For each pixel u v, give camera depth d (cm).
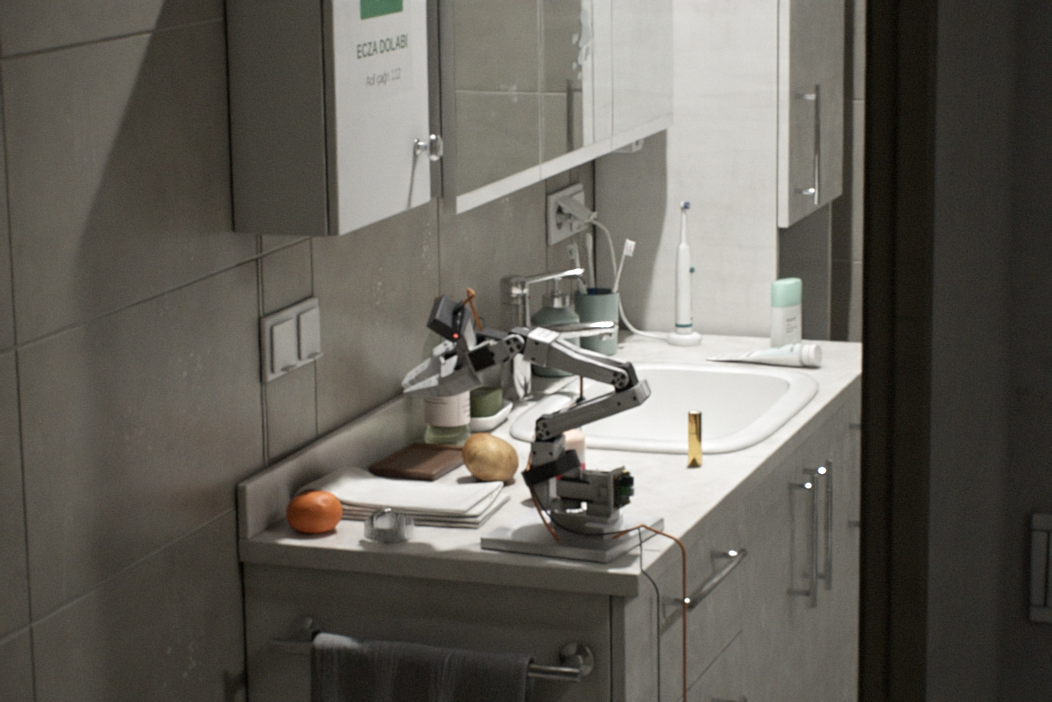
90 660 299.4
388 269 374.9
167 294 312.1
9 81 276.3
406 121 340.8
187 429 319.0
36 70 281.3
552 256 441.0
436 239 391.5
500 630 324.5
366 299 368.1
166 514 315.0
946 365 170.7
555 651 322.6
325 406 357.0
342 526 338.3
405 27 338.6
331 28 317.8
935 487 169.5
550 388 415.5
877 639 170.0
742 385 420.6
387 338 376.0
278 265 340.6
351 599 330.6
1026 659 198.0
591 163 457.5
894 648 169.2
